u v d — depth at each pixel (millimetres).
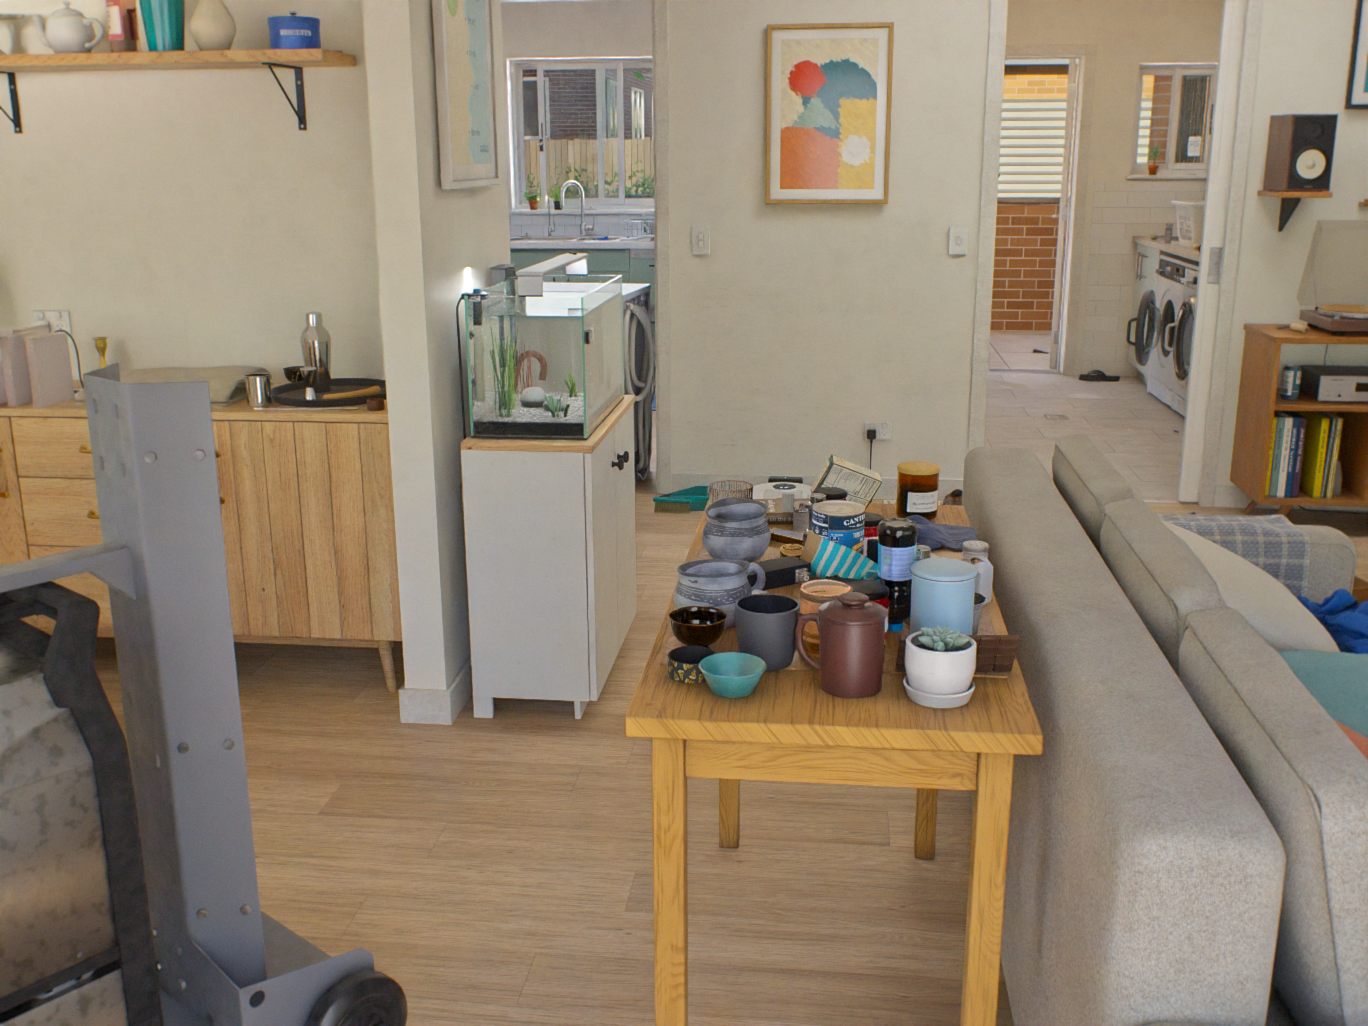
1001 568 2300
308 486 3505
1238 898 1306
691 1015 2296
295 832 2925
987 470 2793
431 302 3256
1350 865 1313
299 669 3855
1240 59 5144
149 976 1909
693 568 2013
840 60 5258
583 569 3375
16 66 3537
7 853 1728
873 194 5376
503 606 3427
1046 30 8321
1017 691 1745
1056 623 1886
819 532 2196
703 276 5569
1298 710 1469
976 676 1795
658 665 1841
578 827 2941
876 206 5412
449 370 3423
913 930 2543
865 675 1717
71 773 1777
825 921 2575
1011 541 2303
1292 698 1499
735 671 1779
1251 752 1481
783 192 5415
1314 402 5036
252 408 3517
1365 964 1338
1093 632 1844
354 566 3549
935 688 1687
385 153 3121
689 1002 2331
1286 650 2576
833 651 1717
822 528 2189
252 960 2089
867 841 2874
